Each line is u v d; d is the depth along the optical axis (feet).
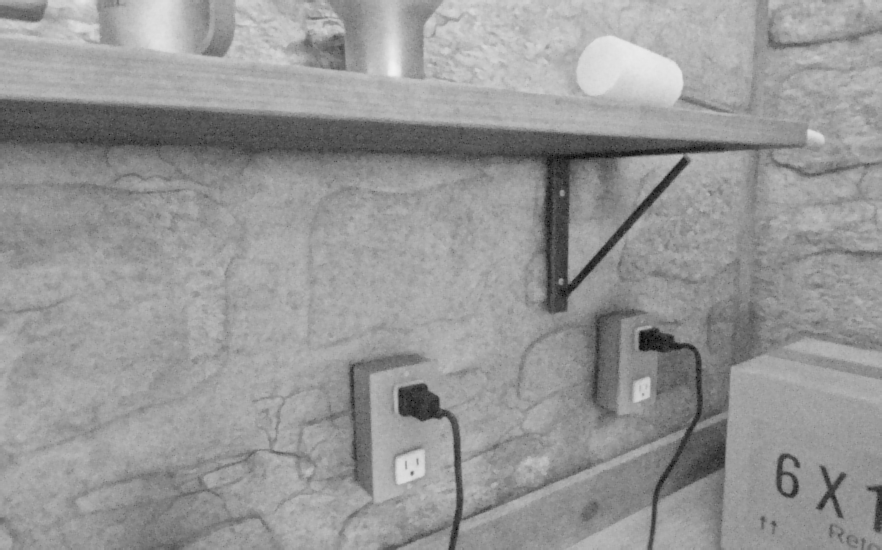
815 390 2.207
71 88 0.779
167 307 1.608
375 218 1.967
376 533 2.110
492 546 2.322
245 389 1.796
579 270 2.579
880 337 2.874
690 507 2.916
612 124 1.402
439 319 2.189
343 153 1.887
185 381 1.657
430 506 2.242
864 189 2.894
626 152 2.057
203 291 1.657
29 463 1.493
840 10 2.872
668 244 2.927
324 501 2.003
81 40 1.441
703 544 2.616
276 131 1.197
